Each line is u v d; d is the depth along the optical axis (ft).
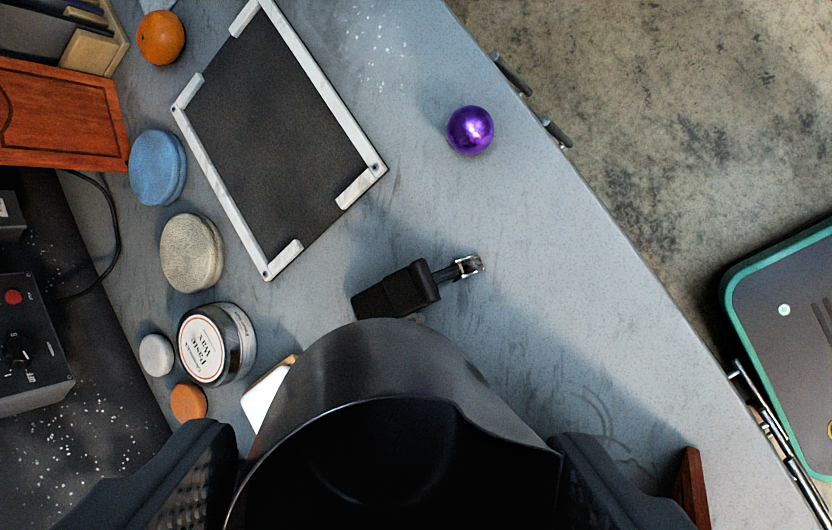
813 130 3.319
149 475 0.289
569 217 1.371
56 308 2.164
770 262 2.859
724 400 1.224
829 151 3.281
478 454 0.669
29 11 1.824
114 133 2.189
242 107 1.871
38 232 2.302
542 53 4.184
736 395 1.212
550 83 4.177
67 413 1.939
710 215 3.705
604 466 0.338
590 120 4.056
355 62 1.640
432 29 1.509
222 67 1.905
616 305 1.332
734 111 3.561
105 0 2.221
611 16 3.901
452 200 1.525
